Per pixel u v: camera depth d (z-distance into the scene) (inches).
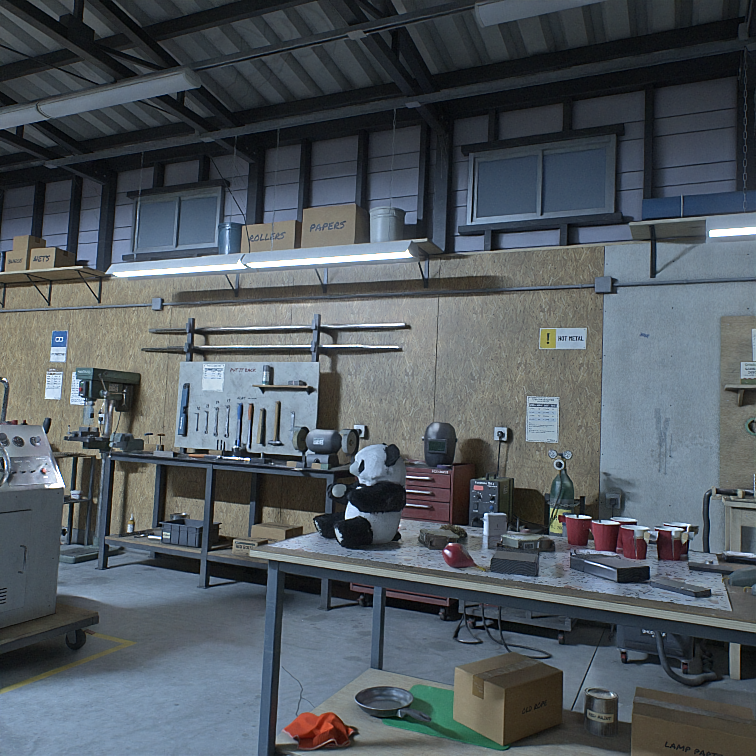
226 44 179.16
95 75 198.99
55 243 258.47
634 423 162.09
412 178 197.03
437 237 188.34
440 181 189.44
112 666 122.37
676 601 61.77
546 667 89.10
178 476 218.78
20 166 264.18
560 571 72.74
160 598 169.01
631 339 164.03
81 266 228.04
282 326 204.36
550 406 170.64
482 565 74.02
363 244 169.22
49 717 100.98
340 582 191.32
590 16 159.50
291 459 201.48
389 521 83.26
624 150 172.43
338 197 207.07
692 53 141.53
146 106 215.62
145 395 227.68
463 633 151.72
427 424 184.31
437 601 158.50
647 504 159.33
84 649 130.42
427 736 82.53
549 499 162.47
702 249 159.12
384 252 163.92
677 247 161.47
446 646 142.17
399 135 200.06
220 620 153.04
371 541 83.16
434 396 184.19
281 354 206.18
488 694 82.89
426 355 186.19
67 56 186.20
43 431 135.49
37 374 250.70
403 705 90.38
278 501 202.08
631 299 164.84
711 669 135.53
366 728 83.93
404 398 187.84
